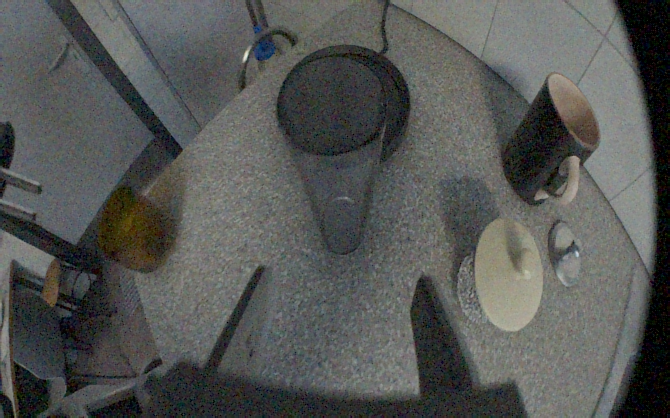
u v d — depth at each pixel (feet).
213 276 0.909
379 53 0.981
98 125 3.626
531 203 0.618
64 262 4.163
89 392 1.212
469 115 0.840
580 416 0.299
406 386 0.611
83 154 3.662
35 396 3.173
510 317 0.399
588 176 0.546
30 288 3.333
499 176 0.721
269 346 0.769
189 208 1.052
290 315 0.788
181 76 2.509
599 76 0.339
